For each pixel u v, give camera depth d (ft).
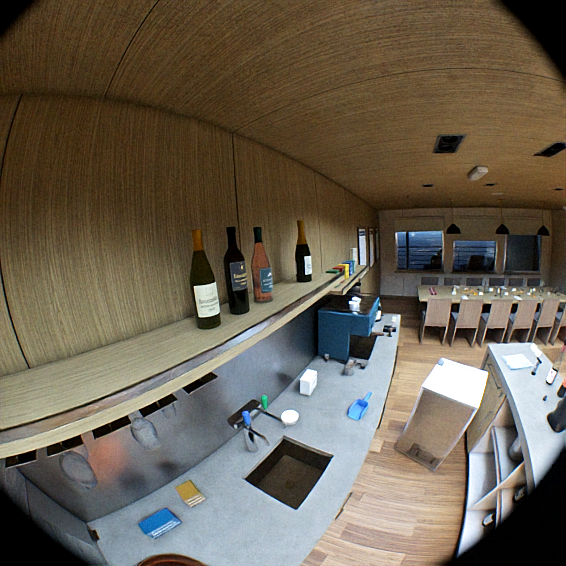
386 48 0.943
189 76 1.372
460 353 6.651
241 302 2.271
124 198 1.651
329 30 0.881
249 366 3.090
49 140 0.906
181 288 2.225
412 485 2.147
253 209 3.203
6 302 0.710
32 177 0.856
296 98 1.972
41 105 0.704
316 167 4.860
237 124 2.542
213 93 1.738
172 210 2.109
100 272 1.489
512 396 1.400
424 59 0.902
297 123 2.623
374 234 13.734
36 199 0.928
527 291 5.430
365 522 1.622
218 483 1.739
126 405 0.817
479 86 0.850
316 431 2.716
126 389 0.843
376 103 1.901
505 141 1.563
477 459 1.559
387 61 1.111
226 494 1.554
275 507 1.346
